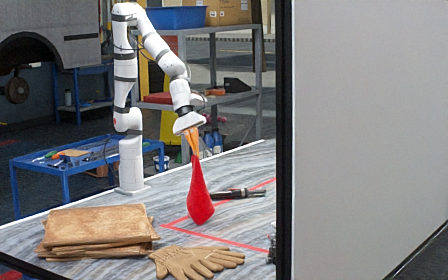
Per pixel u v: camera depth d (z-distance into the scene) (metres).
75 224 2.090
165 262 1.894
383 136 1.656
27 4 5.047
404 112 1.761
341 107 1.440
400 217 1.833
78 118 8.965
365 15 1.491
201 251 1.968
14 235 2.176
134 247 1.990
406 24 1.707
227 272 1.863
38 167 3.384
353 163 1.525
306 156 1.335
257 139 4.723
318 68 1.334
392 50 1.645
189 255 1.913
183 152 4.009
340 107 1.436
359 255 1.623
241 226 2.242
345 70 1.436
